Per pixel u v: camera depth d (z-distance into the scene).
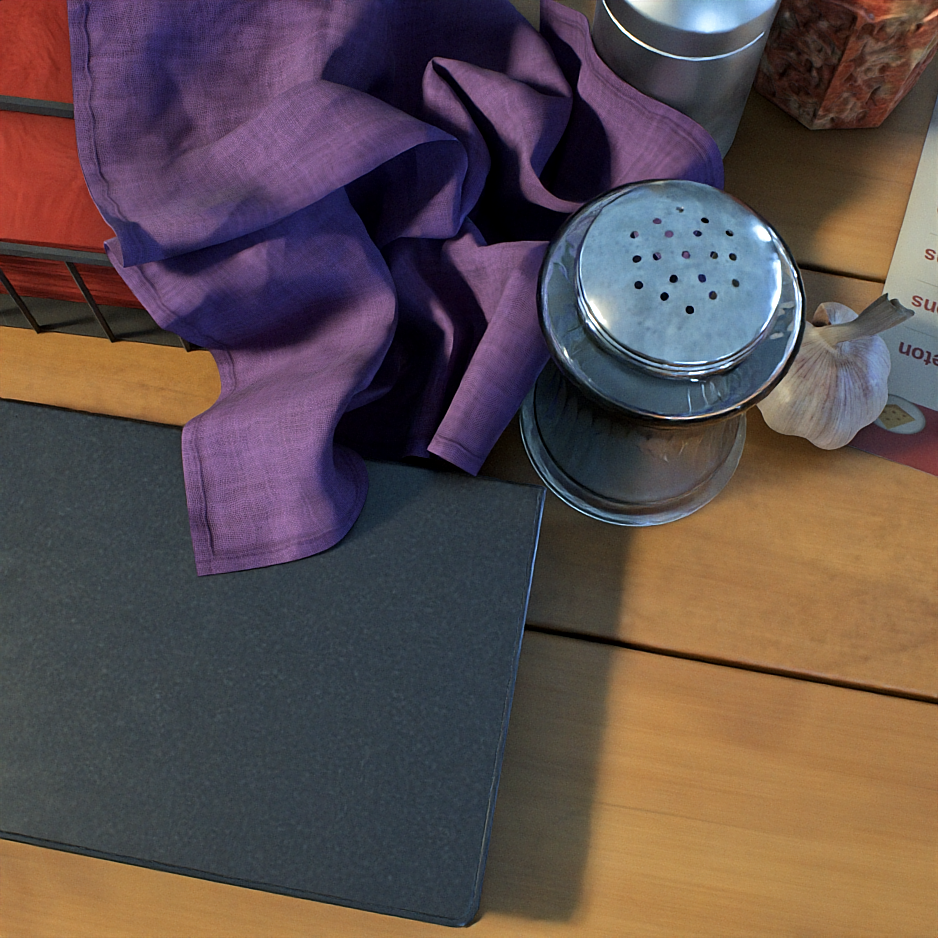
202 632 0.462
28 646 0.460
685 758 0.474
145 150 0.482
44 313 0.530
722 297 0.391
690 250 0.393
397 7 0.577
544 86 0.522
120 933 0.455
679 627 0.490
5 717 0.452
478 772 0.446
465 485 0.479
